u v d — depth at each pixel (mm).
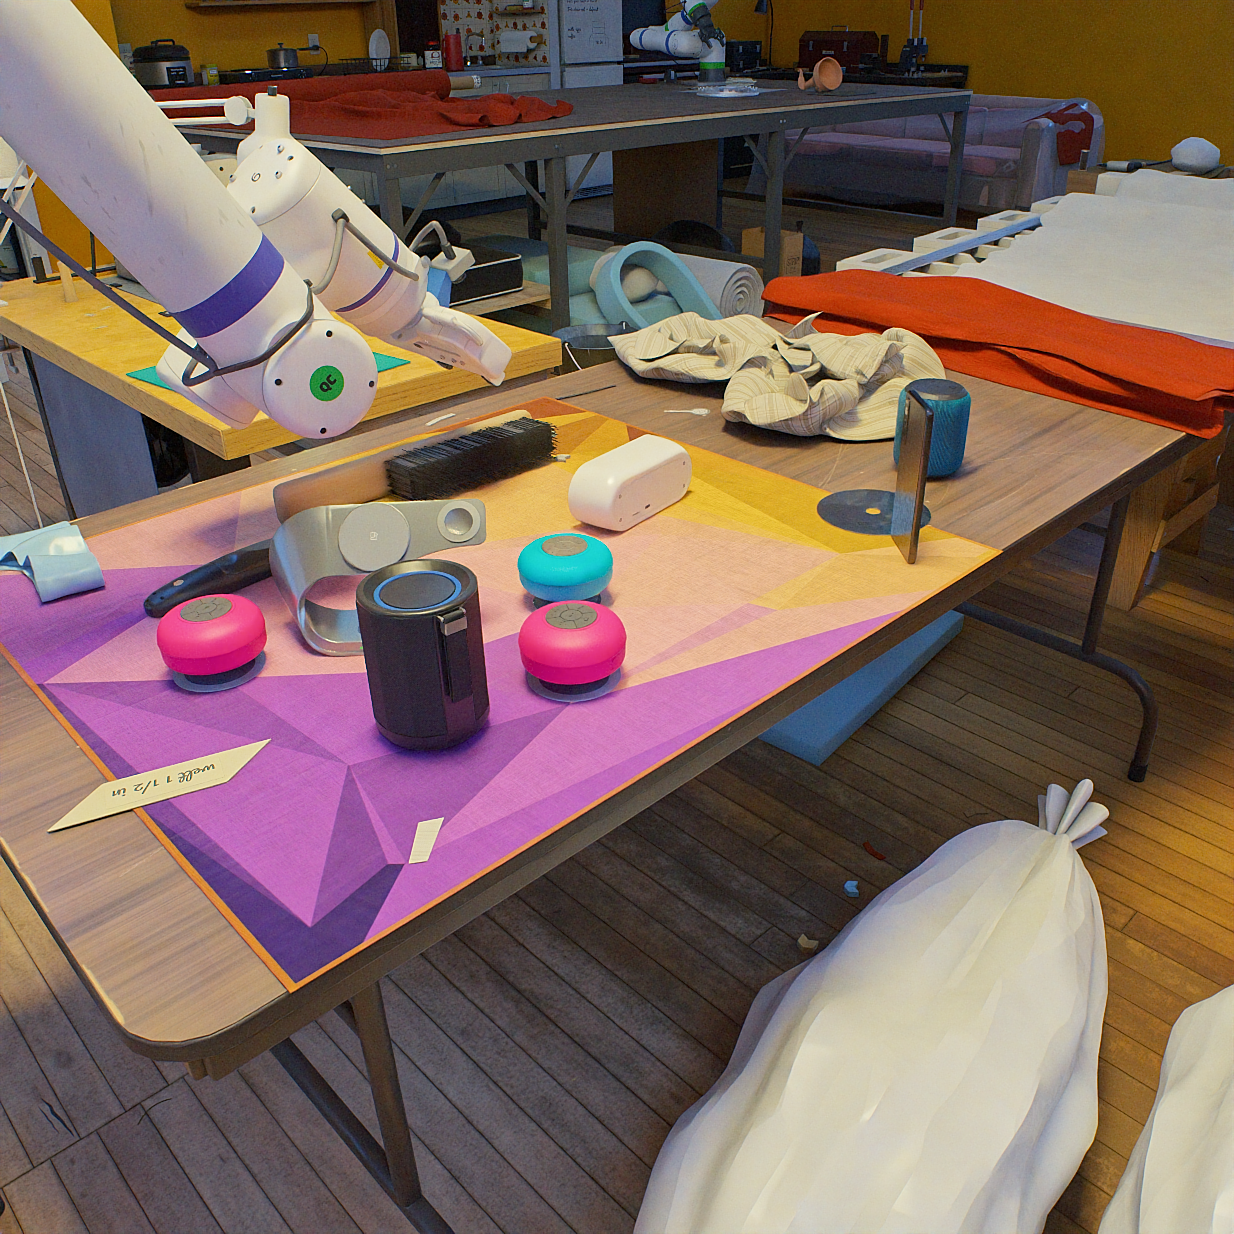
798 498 1175
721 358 1472
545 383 1552
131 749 791
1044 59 7702
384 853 690
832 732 1972
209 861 685
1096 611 1834
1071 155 6442
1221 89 6945
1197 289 2316
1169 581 2550
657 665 883
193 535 1117
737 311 4352
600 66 7414
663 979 1529
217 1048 573
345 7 6670
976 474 1231
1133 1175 1032
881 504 1154
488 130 3575
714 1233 909
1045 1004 1080
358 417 904
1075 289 2252
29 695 859
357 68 6852
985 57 8008
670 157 5599
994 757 1965
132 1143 1305
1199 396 1319
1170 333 1620
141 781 755
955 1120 948
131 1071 1398
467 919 722
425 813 724
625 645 853
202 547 1092
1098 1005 1207
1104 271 2475
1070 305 2125
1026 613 2427
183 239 774
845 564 1035
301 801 737
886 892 1220
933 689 2164
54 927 638
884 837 1783
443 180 6942
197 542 1102
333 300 1021
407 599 747
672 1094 1364
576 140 3697
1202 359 1463
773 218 4564
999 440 1327
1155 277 2435
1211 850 1735
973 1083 977
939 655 2276
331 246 982
